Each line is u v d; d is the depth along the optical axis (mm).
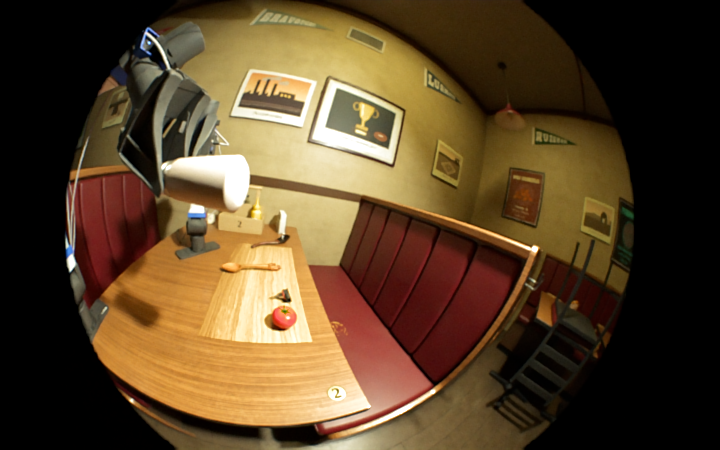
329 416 147
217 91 646
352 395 197
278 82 783
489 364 787
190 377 111
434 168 1456
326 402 174
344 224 1284
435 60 1093
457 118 1440
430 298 573
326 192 1153
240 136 830
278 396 162
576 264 570
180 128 108
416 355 522
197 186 105
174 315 206
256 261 574
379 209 1035
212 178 107
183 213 790
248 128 834
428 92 1216
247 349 234
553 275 809
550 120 732
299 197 1099
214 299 319
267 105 817
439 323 500
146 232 544
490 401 421
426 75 1146
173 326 180
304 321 365
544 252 999
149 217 575
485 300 383
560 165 769
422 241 688
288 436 302
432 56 1066
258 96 771
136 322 108
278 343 279
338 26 729
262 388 166
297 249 789
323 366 253
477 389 576
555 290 733
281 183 1020
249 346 243
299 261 676
